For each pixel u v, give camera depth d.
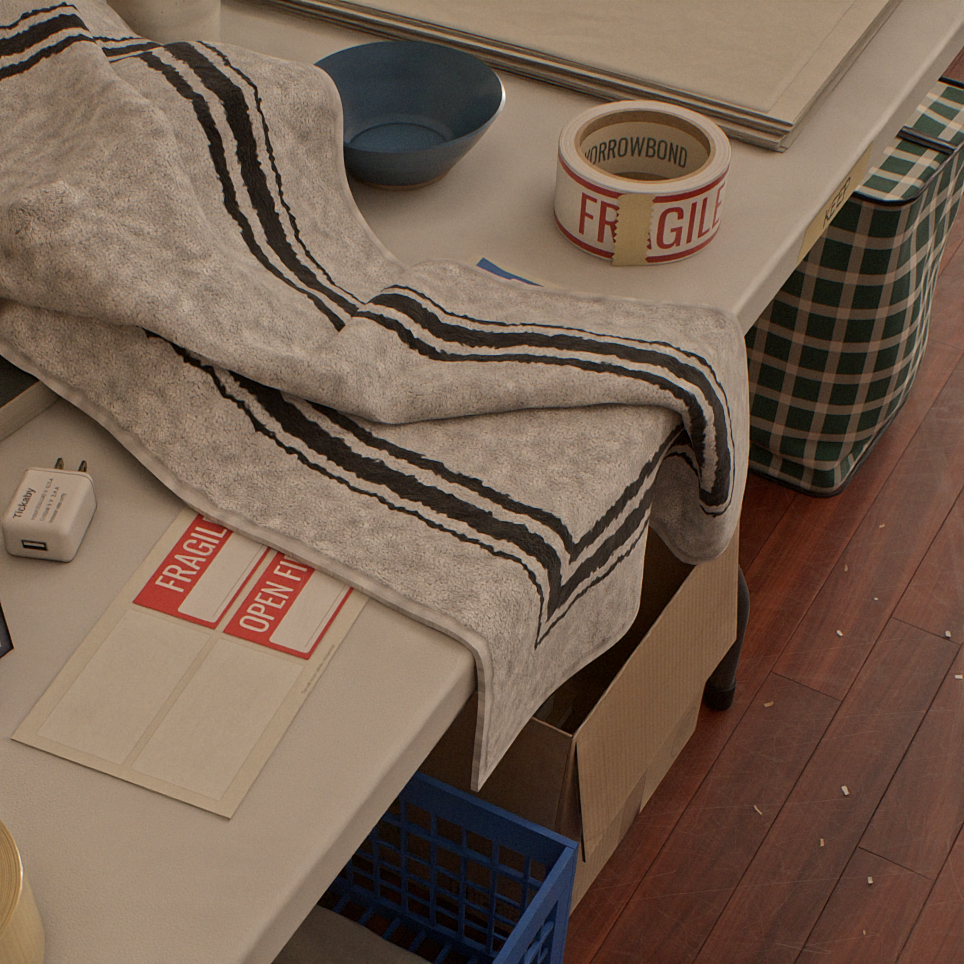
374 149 0.920
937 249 1.740
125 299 0.785
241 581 0.778
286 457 0.816
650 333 0.866
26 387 0.839
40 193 0.794
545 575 0.782
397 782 0.733
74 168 0.817
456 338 0.858
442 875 1.523
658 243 0.913
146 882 0.678
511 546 0.783
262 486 0.809
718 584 1.438
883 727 1.675
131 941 0.662
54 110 0.872
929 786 1.629
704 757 1.655
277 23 1.099
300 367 0.795
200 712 0.731
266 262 0.875
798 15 1.061
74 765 0.716
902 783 1.631
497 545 0.784
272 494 0.806
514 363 0.839
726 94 1.001
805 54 1.031
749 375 1.799
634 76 1.015
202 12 1.003
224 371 0.807
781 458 1.875
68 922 0.667
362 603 0.769
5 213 0.801
